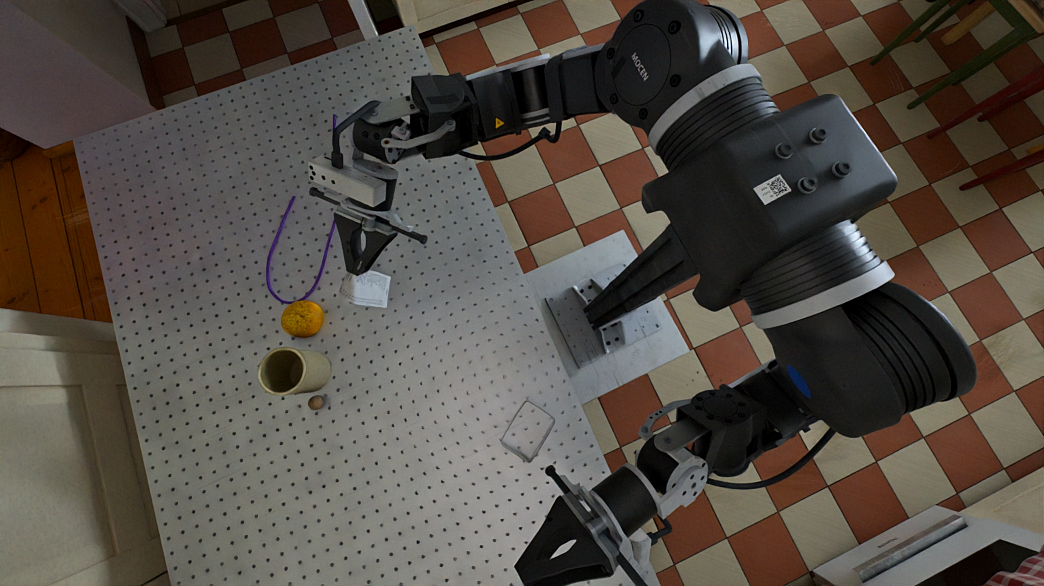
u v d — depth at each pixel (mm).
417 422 750
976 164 1671
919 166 1667
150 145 862
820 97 309
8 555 612
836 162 292
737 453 455
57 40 1284
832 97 305
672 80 343
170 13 1781
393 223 543
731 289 360
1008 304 1548
